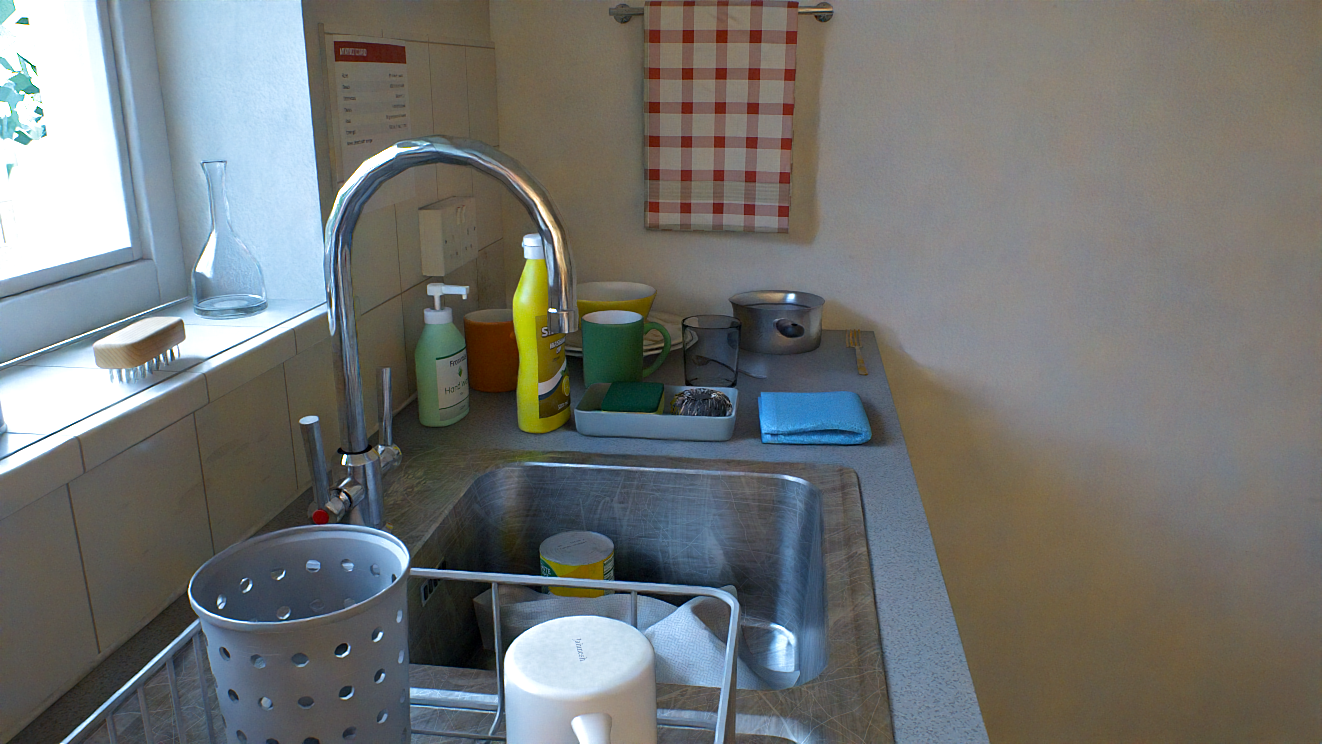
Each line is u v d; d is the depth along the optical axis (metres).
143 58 0.985
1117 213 1.529
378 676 0.594
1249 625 1.691
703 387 1.227
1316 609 1.667
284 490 0.965
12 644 0.624
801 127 1.553
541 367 1.139
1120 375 1.599
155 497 0.765
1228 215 1.508
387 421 0.934
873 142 1.546
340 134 1.052
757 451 1.105
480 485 1.041
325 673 0.494
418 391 1.172
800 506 1.026
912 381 1.645
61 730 0.629
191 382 0.782
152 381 0.776
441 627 0.924
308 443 0.789
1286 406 1.578
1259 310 1.542
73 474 0.654
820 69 1.525
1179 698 1.746
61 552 0.665
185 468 0.803
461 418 1.204
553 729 0.484
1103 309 1.573
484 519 1.050
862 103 1.531
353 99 1.078
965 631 1.762
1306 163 1.473
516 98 1.597
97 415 0.698
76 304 0.905
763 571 1.059
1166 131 1.486
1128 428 1.621
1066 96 1.491
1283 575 1.658
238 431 0.880
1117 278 1.556
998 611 1.743
